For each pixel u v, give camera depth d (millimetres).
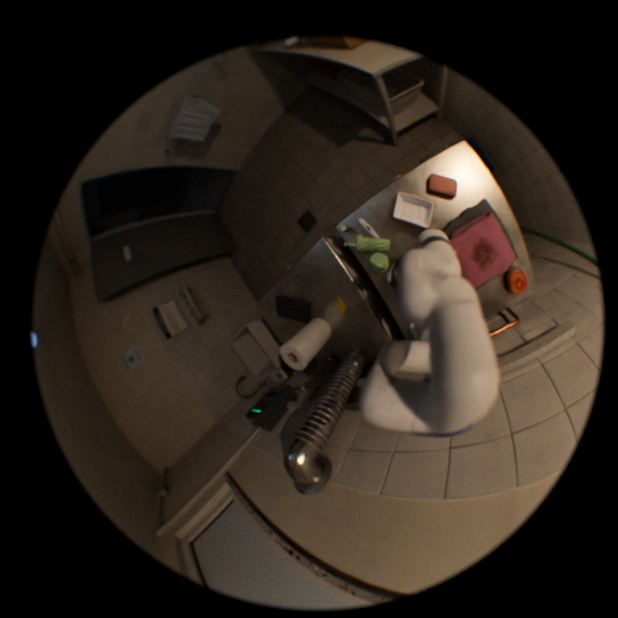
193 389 1407
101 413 455
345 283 632
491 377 85
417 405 168
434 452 252
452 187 273
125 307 1052
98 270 636
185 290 1497
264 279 2182
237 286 2309
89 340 609
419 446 295
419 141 654
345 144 940
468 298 144
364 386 235
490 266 263
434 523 103
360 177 1076
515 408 164
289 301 777
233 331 2030
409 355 341
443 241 235
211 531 232
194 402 1361
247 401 1510
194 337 1627
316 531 195
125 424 687
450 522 85
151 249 1178
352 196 1202
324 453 462
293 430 685
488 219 217
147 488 379
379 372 243
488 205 229
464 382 97
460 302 145
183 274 1726
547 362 137
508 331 322
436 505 138
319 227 1496
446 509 116
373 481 279
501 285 325
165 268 1302
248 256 2136
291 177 1329
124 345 963
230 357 1874
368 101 476
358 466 348
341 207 1299
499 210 228
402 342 369
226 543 182
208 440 1073
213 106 358
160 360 1247
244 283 2418
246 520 303
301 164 1210
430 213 339
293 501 315
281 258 1888
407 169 858
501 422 174
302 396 967
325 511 251
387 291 564
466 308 136
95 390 521
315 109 772
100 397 556
